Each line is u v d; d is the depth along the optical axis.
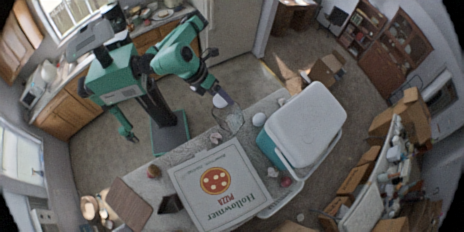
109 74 0.470
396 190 0.706
